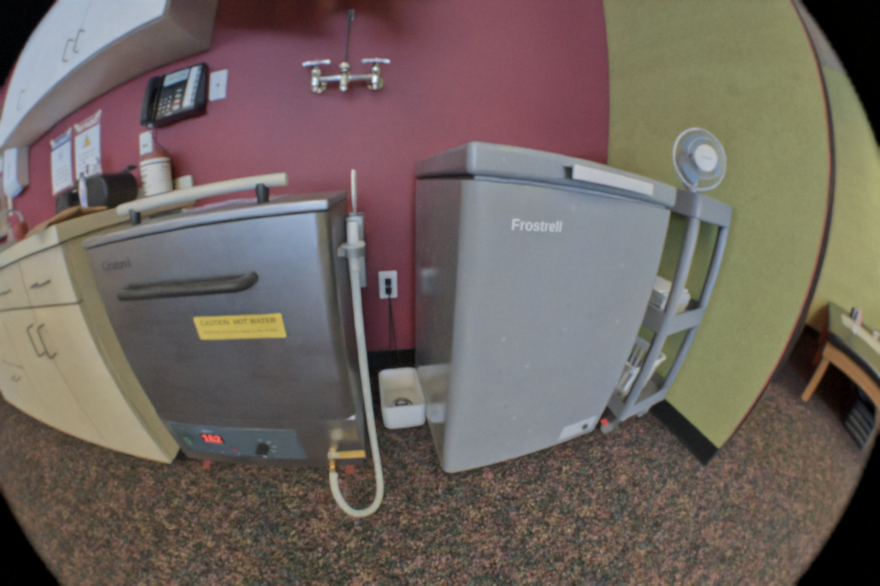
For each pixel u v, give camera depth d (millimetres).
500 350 548
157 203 370
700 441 622
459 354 539
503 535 542
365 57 750
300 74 726
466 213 436
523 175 415
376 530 560
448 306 561
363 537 536
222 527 461
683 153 569
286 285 440
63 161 471
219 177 799
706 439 599
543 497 641
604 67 887
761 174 397
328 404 558
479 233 442
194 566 319
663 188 481
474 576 438
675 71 577
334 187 923
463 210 439
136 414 440
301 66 714
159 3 254
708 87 476
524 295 508
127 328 383
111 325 369
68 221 254
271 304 447
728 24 263
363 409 851
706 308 673
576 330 580
